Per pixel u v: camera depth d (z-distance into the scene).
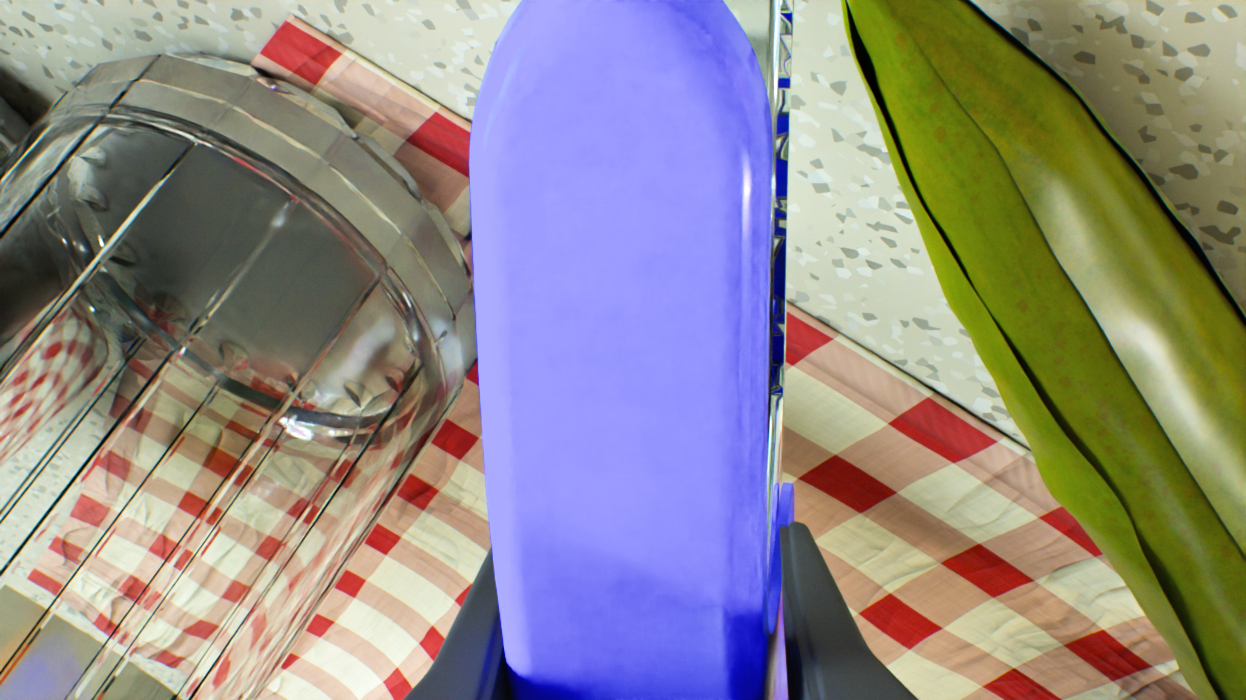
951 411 0.388
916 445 0.401
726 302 0.207
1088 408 0.315
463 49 0.363
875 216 0.357
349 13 0.367
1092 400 0.314
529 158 0.203
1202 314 0.314
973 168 0.298
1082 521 0.336
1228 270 0.335
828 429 0.408
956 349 0.376
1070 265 0.303
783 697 0.289
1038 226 0.301
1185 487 0.321
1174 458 0.318
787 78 0.265
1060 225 0.301
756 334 0.210
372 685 0.579
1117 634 0.425
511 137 0.202
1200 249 0.324
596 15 0.198
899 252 0.361
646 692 0.237
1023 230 0.301
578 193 0.203
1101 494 0.327
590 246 0.206
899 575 0.439
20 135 0.430
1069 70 0.315
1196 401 0.315
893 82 0.297
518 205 0.205
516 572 0.226
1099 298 0.305
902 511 0.421
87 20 0.398
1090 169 0.301
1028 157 0.297
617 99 0.200
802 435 0.413
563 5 0.199
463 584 0.515
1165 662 0.425
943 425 0.393
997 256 0.304
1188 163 0.320
